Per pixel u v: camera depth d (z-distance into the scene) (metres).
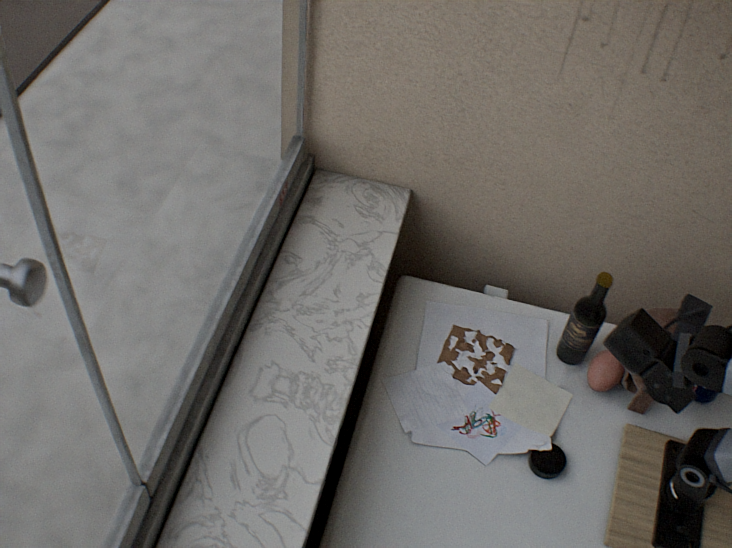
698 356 0.891
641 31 1.016
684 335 0.958
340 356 1.098
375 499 1.084
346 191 1.324
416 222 1.401
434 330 1.294
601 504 1.099
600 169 1.211
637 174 1.198
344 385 1.067
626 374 1.206
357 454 1.130
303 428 1.016
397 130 1.257
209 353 1.018
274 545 0.904
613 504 1.086
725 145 1.112
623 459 1.137
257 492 0.949
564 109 1.146
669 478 1.100
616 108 1.120
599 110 1.130
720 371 0.878
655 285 1.366
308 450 0.995
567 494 1.108
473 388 1.218
